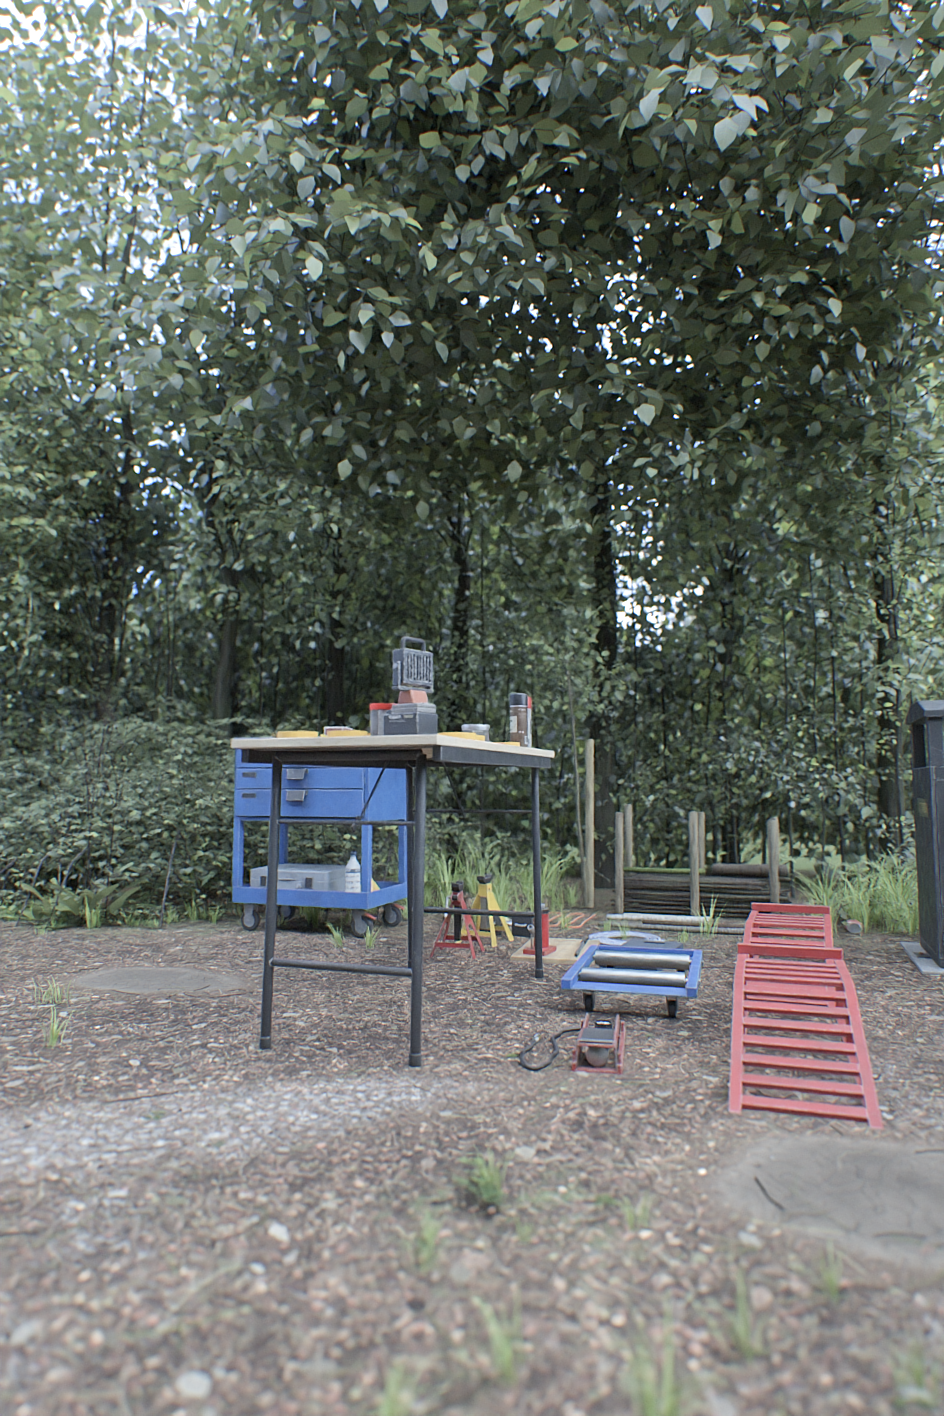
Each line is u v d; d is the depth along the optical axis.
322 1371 1.046
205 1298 1.195
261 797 4.170
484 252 4.186
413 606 6.504
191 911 4.655
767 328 4.160
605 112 4.398
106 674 6.287
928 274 4.345
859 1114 1.819
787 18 4.633
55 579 6.352
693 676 6.438
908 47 3.279
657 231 4.294
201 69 5.153
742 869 4.704
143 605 8.228
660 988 2.656
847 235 3.855
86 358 7.209
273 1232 1.369
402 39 4.078
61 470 7.071
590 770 5.028
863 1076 1.938
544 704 4.596
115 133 6.724
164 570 7.439
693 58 3.554
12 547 6.150
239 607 6.220
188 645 7.664
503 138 4.462
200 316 5.185
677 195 4.709
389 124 4.634
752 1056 2.041
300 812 4.093
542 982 3.088
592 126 4.289
